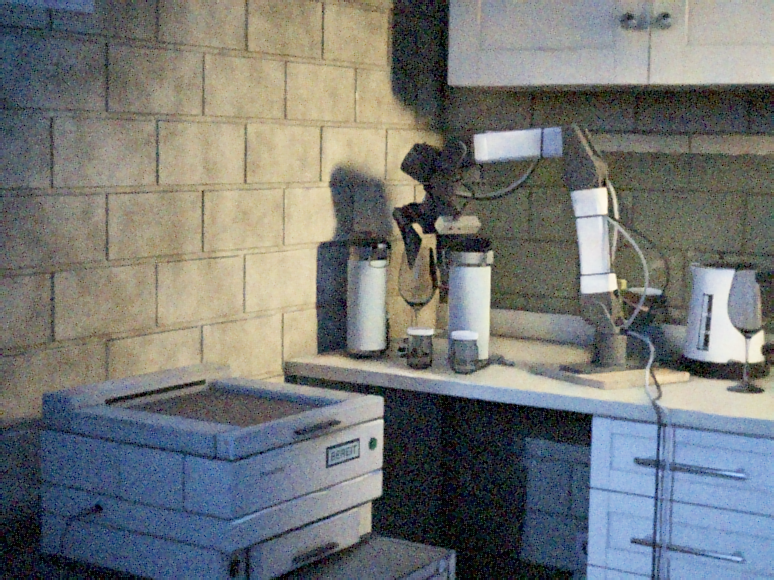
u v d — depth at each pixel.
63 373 2.283
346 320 2.980
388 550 2.154
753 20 2.584
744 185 2.896
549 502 3.197
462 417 3.303
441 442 3.331
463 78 2.910
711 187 2.934
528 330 3.172
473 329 2.712
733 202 2.911
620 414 2.419
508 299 3.212
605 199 2.647
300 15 2.760
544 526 3.209
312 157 2.831
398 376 2.658
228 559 1.894
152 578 1.946
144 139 2.406
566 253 3.125
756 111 2.870
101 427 1.974
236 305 2.657
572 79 2.779
